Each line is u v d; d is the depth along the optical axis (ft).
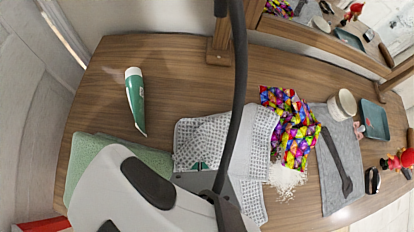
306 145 0.958
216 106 1.065
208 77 1.139
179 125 0.951
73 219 0.188
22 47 0.718
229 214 0.220
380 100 1.271
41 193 0.966
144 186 0.201
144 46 1.203
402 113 1.336
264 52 1.286
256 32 1.269
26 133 0.892
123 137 0.935
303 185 0.918
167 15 1.158
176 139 0.943
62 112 1.433
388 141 1.119
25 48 0.757
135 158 0.241
